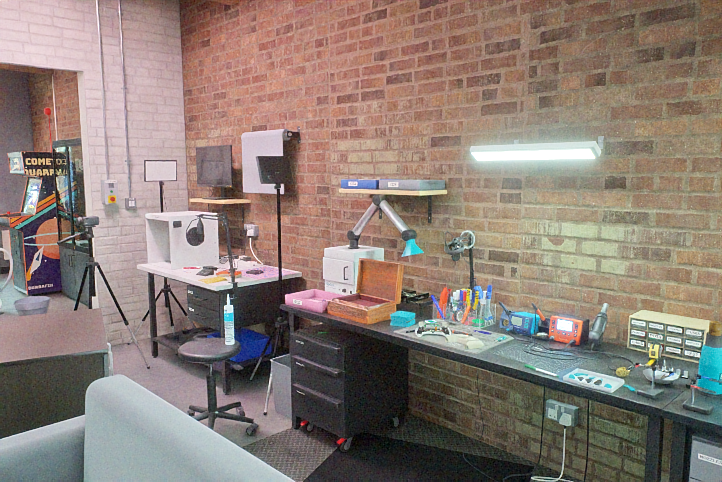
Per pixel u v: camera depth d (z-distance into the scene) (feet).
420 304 9.530
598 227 8.456
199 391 12.746
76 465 6.234
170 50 16.553
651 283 7.998
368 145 11.683
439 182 10.203
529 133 9.110
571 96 8.564
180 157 17.054
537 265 9.225
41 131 26.922
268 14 13.654
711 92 7.262
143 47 16.005
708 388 6.148
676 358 7.386
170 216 13.773
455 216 10.297
